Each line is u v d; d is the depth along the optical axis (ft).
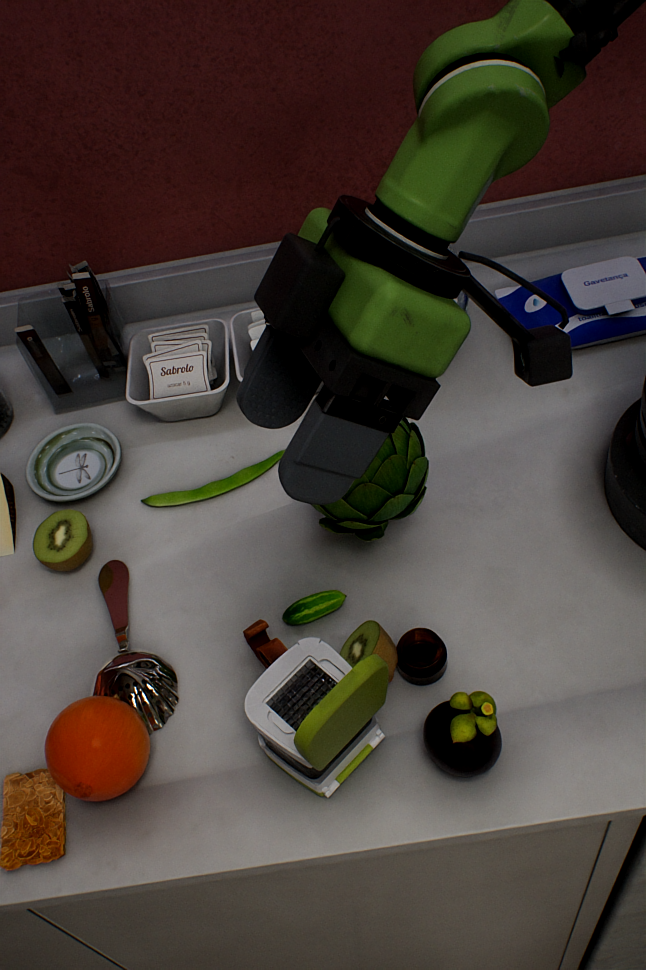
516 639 2.559
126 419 3.233
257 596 2.750
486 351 3.189
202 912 2.836
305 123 2.996
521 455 2.916
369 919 3.127
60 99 2.848
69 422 3.262
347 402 1.388
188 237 3.293
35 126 2.908
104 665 2.600
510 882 2.942
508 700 2.461
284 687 2.326
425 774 2.378
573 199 3.281
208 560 2.847
